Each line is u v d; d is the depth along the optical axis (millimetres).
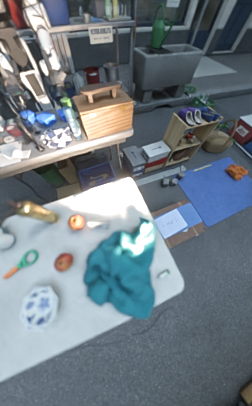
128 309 306
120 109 572
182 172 1352
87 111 518
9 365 290
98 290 320
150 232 389
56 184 1316
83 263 403
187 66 1588
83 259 409
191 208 1043
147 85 1648
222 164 1523
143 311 320
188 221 994
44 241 431
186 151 1351
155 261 408
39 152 625
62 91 666
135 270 301
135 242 337
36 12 519
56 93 641
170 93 2060
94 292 315
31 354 301
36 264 398
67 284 375
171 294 367
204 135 1176
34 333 320
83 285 375
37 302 344
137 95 1971
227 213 1230
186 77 1727
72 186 1336
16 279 377
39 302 344
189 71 1660
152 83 1646
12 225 455
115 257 322
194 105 2069
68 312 344
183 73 1658
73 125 566
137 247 316
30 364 293
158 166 1401
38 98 869
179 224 983
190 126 928
